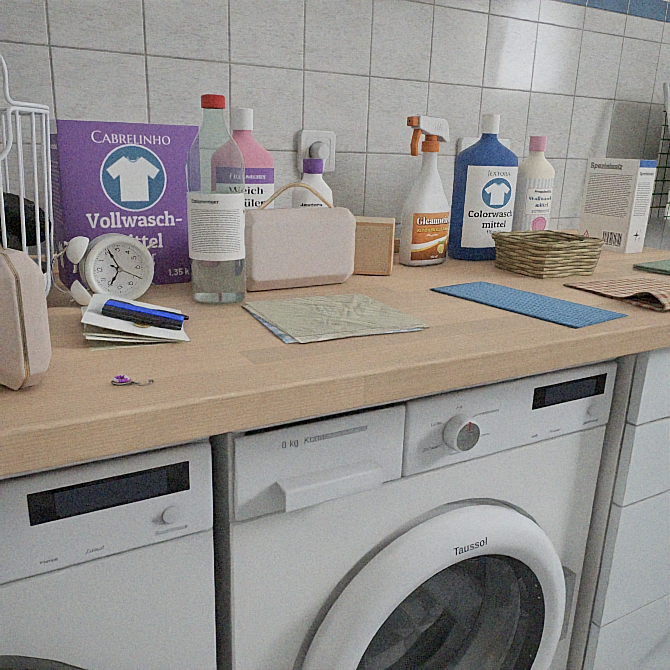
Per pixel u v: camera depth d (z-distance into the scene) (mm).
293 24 1206
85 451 521
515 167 1279
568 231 1602
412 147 1161
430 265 1231
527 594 945
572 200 1693
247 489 678
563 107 1592
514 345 744
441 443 802
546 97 1557
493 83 1469
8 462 493
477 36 1414
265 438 672
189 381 599
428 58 1368
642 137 1763
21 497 564
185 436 561
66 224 897
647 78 1712
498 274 1166
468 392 805
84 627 631
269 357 673
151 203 950
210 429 571
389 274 1112
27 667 622
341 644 756
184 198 974
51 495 576
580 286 1065
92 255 825
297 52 1224
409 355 695
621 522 992
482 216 1269
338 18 1247
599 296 1015
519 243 1155
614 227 1474
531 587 935
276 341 728
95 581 624
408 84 1361
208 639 709
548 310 903
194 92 1151
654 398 948
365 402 650
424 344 736
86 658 641
